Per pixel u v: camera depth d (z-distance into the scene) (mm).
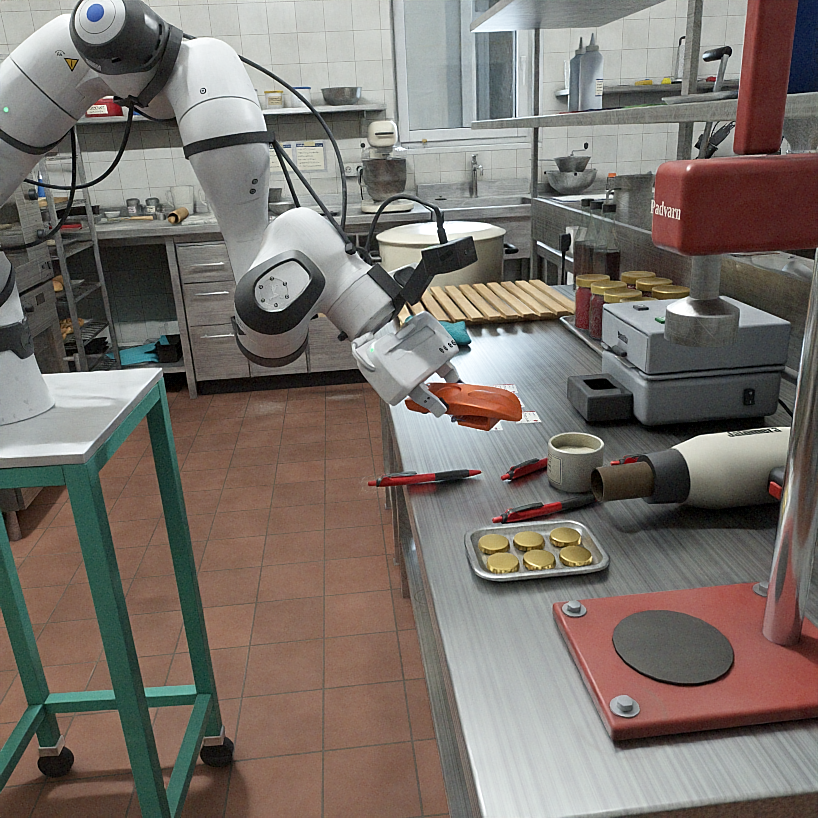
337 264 931
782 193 446
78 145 3346
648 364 992
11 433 1070
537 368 1321
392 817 1498
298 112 3898
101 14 902
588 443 904
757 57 435
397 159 3678
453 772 1348
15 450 1008
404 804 1526
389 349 903
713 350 994
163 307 4450
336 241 938
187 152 952
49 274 2891
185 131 945
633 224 2156
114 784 1608
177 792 1328
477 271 2111
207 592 2275
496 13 2085
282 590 2266
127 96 997
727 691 540
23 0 3844
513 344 1472
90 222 3462
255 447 3323
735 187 442
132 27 910
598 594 682
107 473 3135
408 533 2126
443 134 4449
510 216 3830
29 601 2275
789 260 2100
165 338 4149
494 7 2093
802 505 541
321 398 3899
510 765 505
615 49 4208
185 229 3645
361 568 2360
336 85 4129
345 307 930
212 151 932
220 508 2789
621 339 1076
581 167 4159
